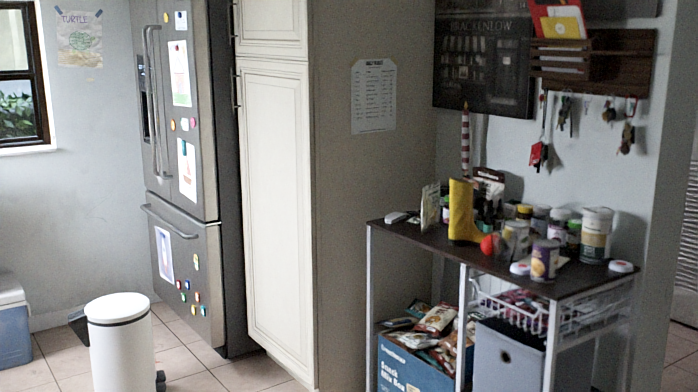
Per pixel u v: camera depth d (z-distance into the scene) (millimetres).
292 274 2647
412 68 2574
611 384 2190
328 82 2365
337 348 2654
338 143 2446
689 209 3366
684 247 3426
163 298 3559
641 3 1892
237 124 2876
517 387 1989
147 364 2757
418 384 2406
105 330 2628
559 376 1960
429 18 2570
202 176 2836
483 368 2097
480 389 2125
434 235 2319
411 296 2834
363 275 2652
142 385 2748
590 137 2116
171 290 3420
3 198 3235
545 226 2211
